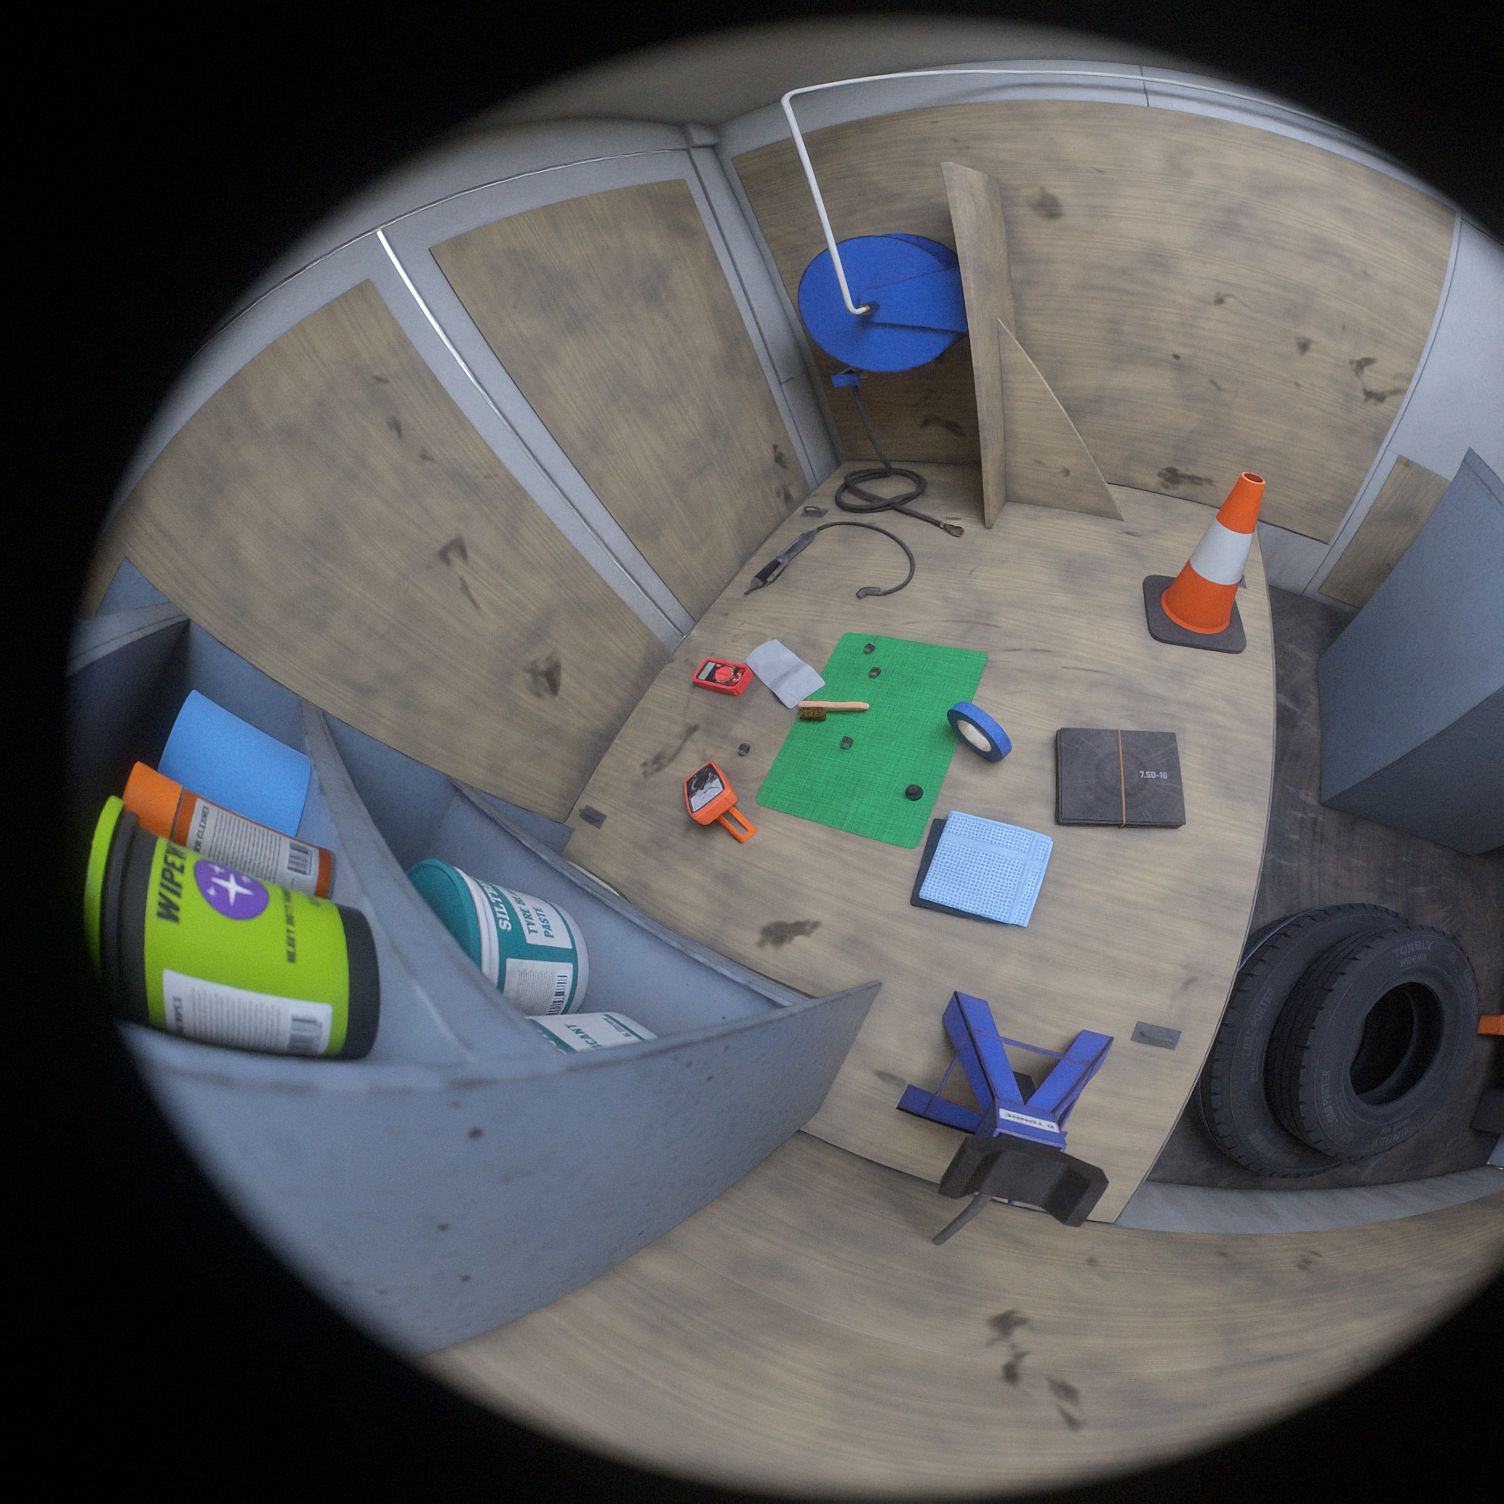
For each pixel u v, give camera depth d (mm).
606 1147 152
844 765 888
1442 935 455
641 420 762
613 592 921
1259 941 725
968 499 1219
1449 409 369
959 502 1217
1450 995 400
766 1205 365
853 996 542
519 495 615
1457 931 651
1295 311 425
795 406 1157
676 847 869
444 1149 69
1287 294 395
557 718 896
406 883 188
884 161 361
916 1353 147
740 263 664
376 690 497
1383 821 832
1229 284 451
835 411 1252
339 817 186
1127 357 776
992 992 667
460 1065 91
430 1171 60
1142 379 821
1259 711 792
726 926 782
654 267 511
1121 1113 535
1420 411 441
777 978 727
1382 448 610
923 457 1347
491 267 251
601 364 595
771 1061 340
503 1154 93
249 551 197
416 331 242
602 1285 139
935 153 324
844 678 981
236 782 168
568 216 263
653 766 968
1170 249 430
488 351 386
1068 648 928
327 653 392
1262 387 672
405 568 477
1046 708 874
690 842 869
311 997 102
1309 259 272
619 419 714
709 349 789
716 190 422
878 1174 522
